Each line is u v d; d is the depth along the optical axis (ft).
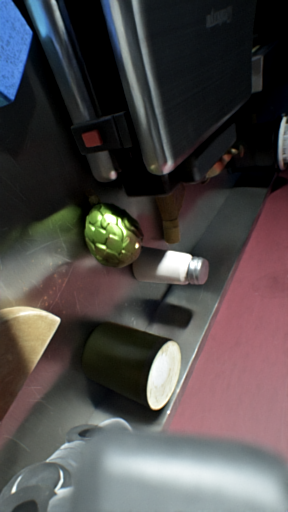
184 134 0.865
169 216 1.497
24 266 0.912
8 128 0.825
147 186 1.129
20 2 0.846
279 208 2.228
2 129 0.811
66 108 0.988
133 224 1.029
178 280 1.274
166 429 1.155
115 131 0.835
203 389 1.274
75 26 0.789
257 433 1.081
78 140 0.929
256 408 1.146
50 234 0.982
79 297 1.126
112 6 0.647
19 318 0.819
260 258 1.840
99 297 1.225
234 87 1.193
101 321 1.252
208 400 1.229
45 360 1.019
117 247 0.987
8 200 0.847
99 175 1.028
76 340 1.137
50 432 1.071
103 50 0.864
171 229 1.547
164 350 1.044
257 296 1.599
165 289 1.721
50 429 1.070
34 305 0.957
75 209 1.065
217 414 1.173
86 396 1.219
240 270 1.808
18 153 0.858
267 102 3.381
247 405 1.165
